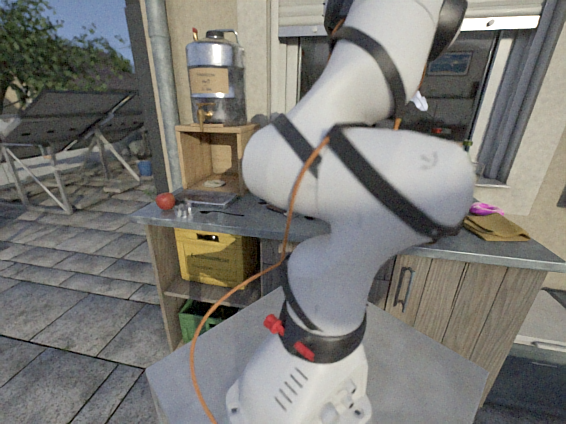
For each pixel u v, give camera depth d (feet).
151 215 3.010
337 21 1.346
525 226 3.933
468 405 1.250
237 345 1.541
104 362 4.305
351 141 0.770
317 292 0.996
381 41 0.878
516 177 3.712
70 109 10.120
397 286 2.727
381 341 1.578
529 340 3.234
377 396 1.283
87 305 5.488
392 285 2.736
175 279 3.903
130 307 5.449
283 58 4.172
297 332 1.093
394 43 0.874
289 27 3.847
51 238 8.086
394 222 0.756
